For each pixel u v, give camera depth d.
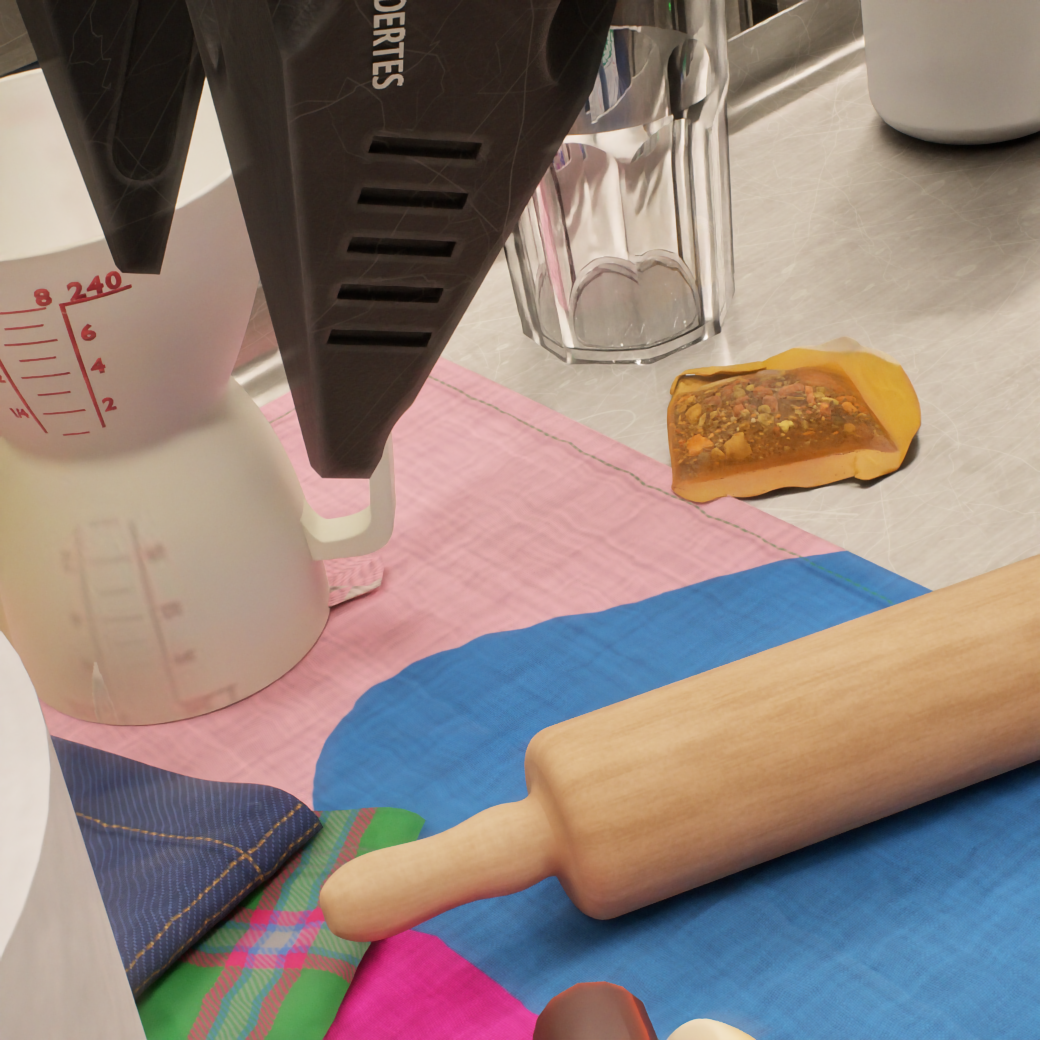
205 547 0.583
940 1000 0.490
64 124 0.325
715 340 0.716
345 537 0.612
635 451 0.672
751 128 0.828
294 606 0.607
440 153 0.215
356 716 0.593
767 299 0.731
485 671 0.600
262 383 0.734
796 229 0.765
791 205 0.778
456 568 0.638
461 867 0.503
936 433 0.659
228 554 0.587
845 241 0.754
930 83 0.777
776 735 0.506
